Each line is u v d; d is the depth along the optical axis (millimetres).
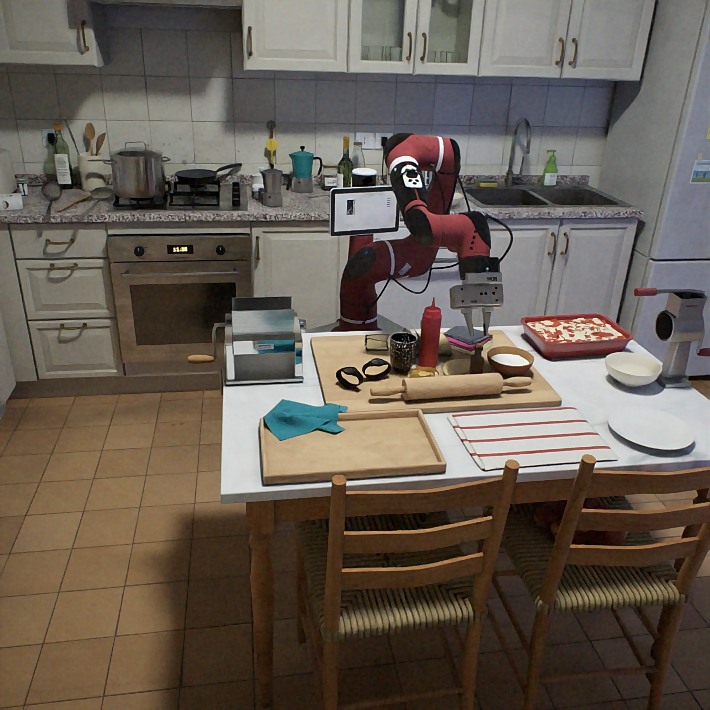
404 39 2954
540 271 3295
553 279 3315
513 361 1888
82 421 3047
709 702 1861
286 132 3368
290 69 2930
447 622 1526
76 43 2766
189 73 3184
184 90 3212
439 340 2016
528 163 3635
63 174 3172
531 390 1813
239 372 1854
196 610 2091
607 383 1903
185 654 1945
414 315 3235
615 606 1588
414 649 1987
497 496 1352
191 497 2587
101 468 2734
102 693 1824
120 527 2421
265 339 1784
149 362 3166
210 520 2471
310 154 3247
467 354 2001
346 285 2348
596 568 1673
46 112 3159
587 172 3711
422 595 1571
